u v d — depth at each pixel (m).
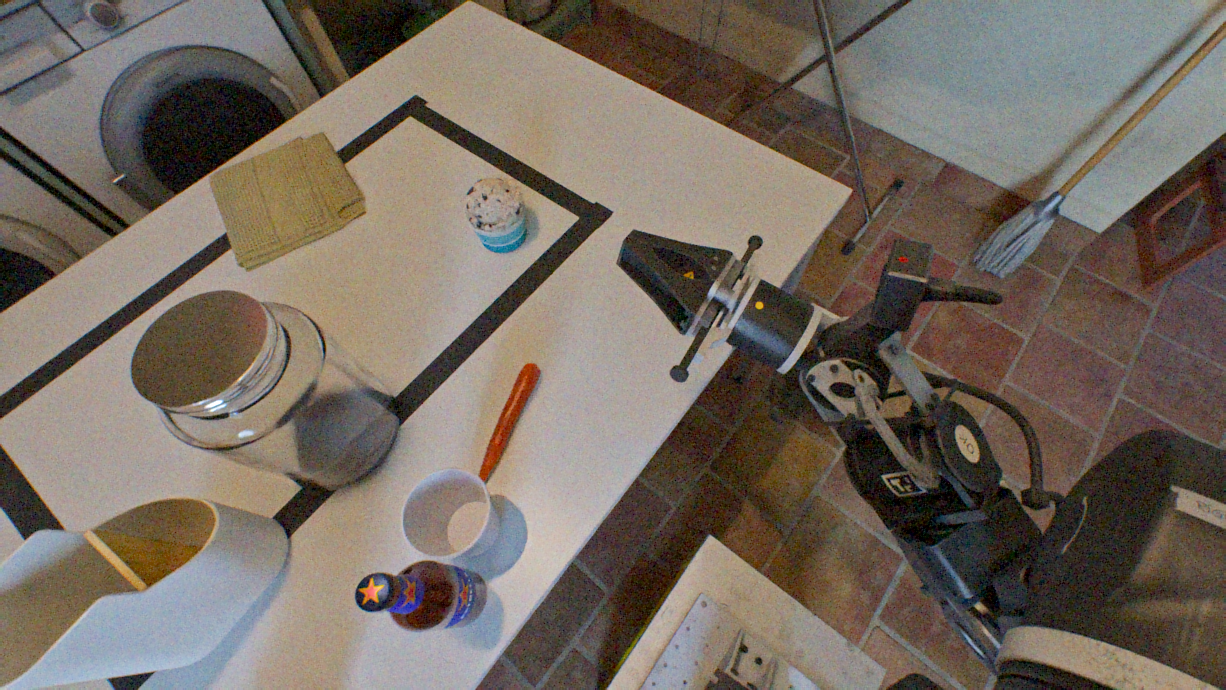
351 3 1.987
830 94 1.832
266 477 0.654
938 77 1.569
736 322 0.382
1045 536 0.246
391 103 0.966
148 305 0.775
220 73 1.263
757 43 1.876
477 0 1.863
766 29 1.817
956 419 0.365
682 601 0.828
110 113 1.166
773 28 1.798
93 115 1.163
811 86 1.857
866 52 1.653
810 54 1.777
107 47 1.119
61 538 0.454
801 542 1.304
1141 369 1.493
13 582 0.437
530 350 0.726
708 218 0.825
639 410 0.682
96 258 0.818
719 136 0.907
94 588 0.503
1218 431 1.407
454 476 0.559
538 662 1.201
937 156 1.739
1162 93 1.166
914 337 1.558
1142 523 0.179
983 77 1.493
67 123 1.137
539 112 0.946
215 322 0.463
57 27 1.044
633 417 0.678
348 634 0.573
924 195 1.805
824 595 1.250
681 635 0.798
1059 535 0.230
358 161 0.900
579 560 1.298
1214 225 1.432
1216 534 0.168
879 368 0.363
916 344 1.546
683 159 0.884
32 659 0.450
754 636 0.795
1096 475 0.224
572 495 0.635
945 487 0.366
